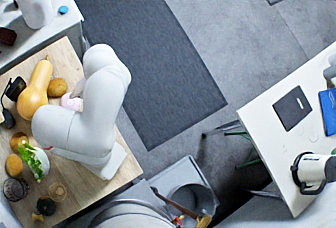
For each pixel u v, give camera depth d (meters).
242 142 2.033
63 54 1.003
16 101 0.890
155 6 2.061
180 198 1.835
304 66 1.382
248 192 1.753
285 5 2.354
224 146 1.999
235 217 1.732
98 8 1.966
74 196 0.933
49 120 0.501
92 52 0.626
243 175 1.995
